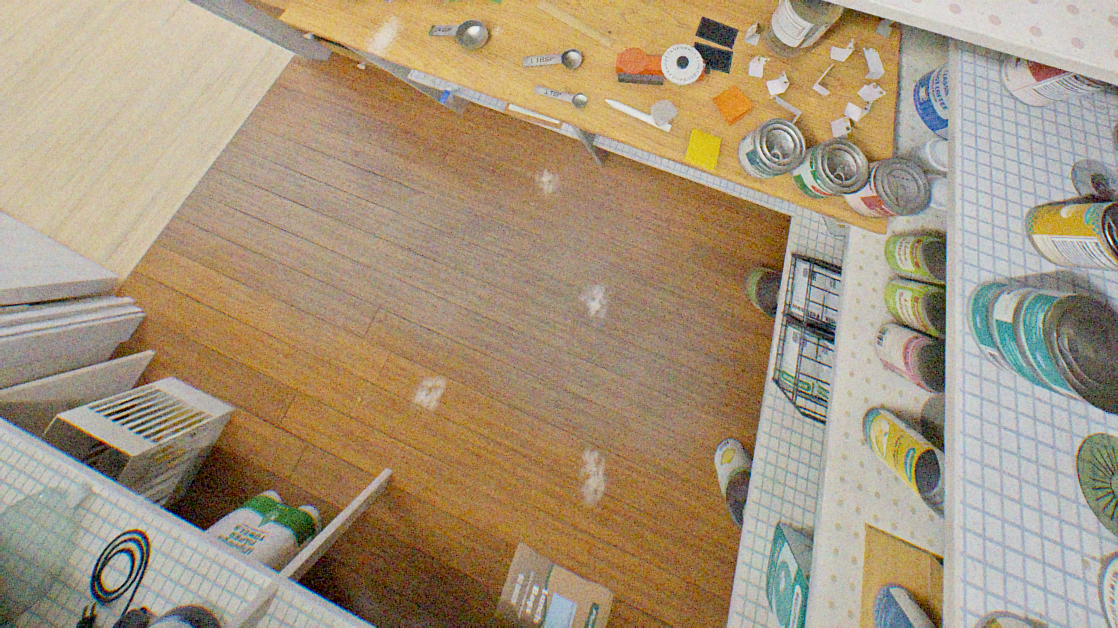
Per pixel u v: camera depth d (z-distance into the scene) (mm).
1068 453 444
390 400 1256
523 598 1074
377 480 1139
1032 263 521
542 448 1214
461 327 1337
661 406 1259
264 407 1245
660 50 809
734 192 1113
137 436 1044
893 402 690
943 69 845
